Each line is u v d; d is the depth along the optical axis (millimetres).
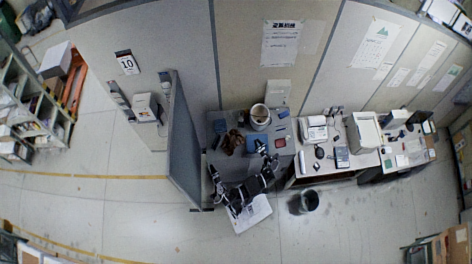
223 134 2063
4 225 2119
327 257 2378
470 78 1512
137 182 2812
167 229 2580
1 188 2660
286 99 1929
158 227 2588
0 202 2535
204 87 1846
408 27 1184
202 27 1317
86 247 2430
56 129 2803
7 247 1835
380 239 2381
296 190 2733
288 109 2148
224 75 1732
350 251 2374
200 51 1494
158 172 2864
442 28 1080
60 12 981
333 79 1802
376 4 1091
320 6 1178
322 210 2614
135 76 1640
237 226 2148
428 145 2130
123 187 2783
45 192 2708
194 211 2656
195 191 2245
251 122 1972
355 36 1358
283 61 1612
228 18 1271
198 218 2634
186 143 1915
